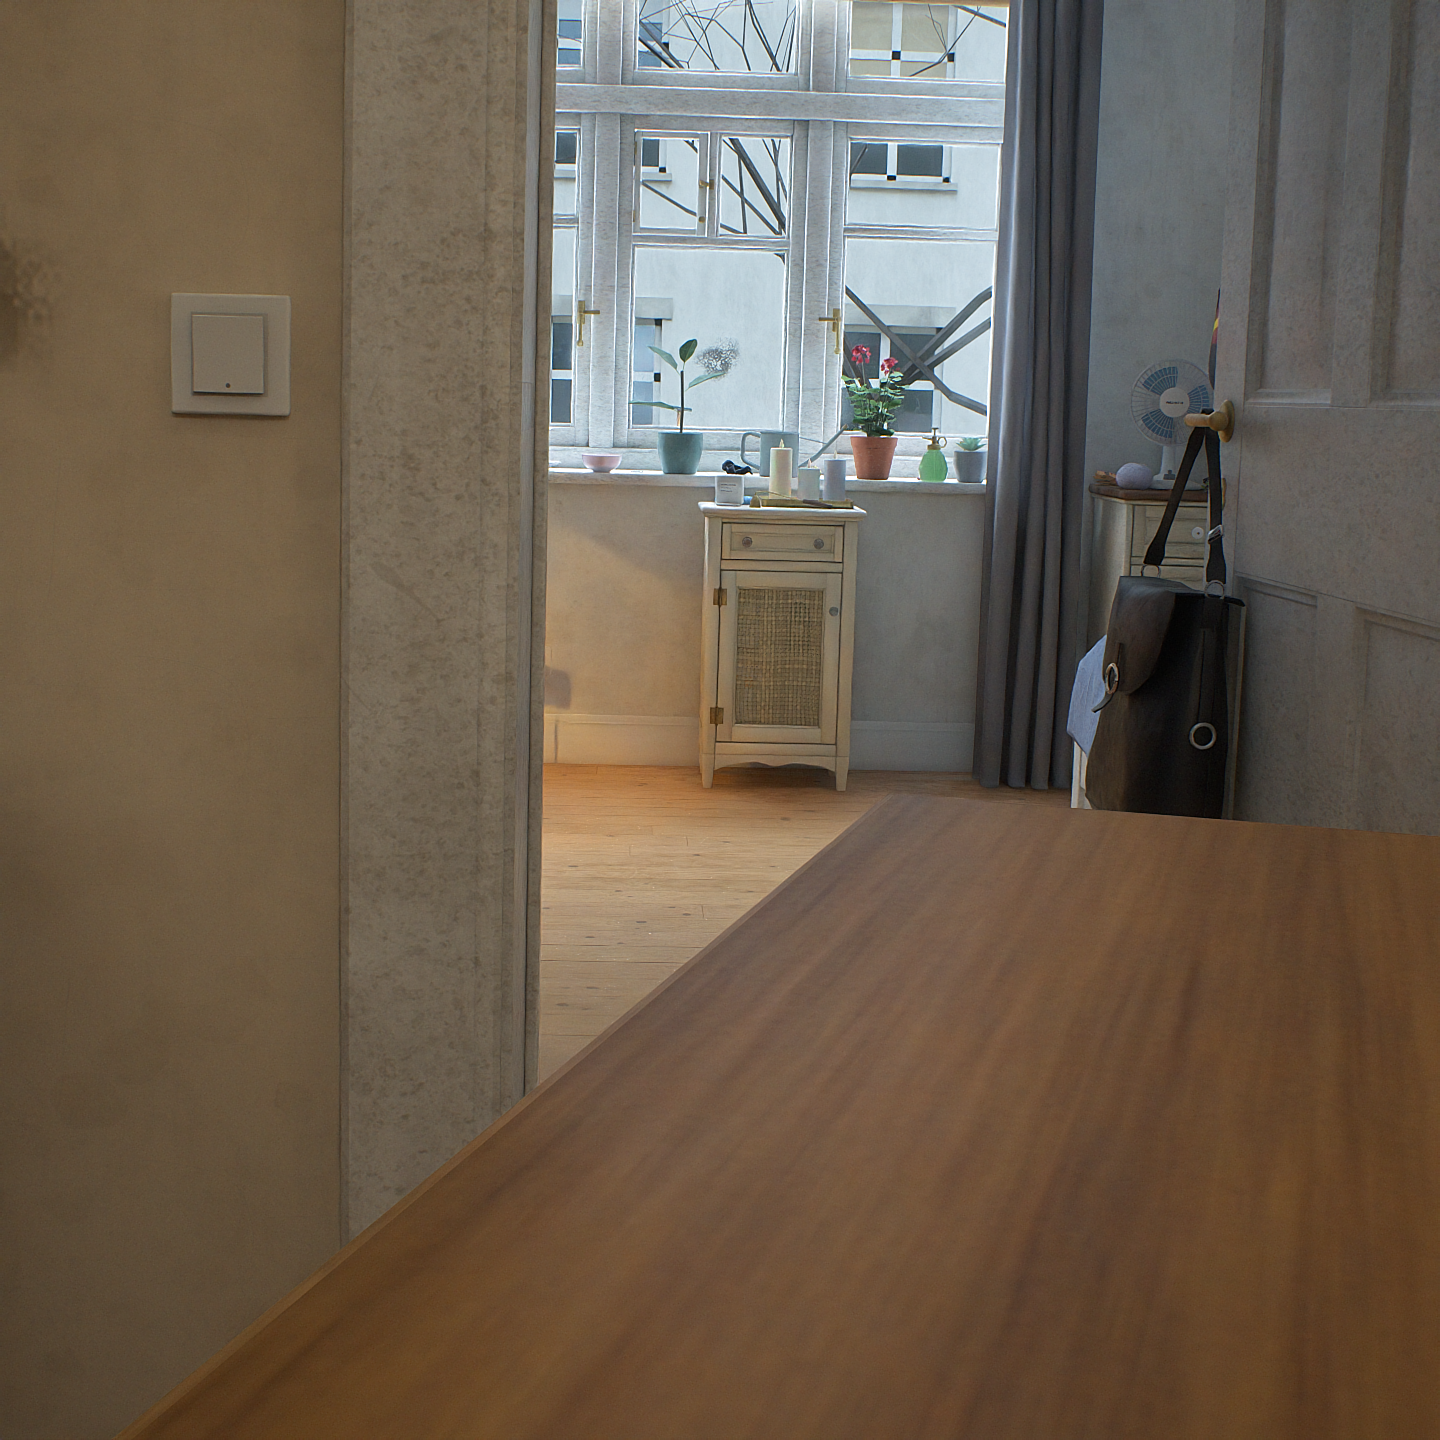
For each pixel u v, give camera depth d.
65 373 1.473
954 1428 0.607
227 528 1.493
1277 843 1.452
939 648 6.169
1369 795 2.189
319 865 1.532
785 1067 0.935
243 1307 1.581
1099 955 1.142
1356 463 2.221
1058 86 5.701
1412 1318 0.689
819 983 1.072
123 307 1.467
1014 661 6.037
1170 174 5.931
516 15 1.443
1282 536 2.436
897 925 1.195
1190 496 5.627
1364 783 2.215
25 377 1.472
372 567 1.478
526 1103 0.877
